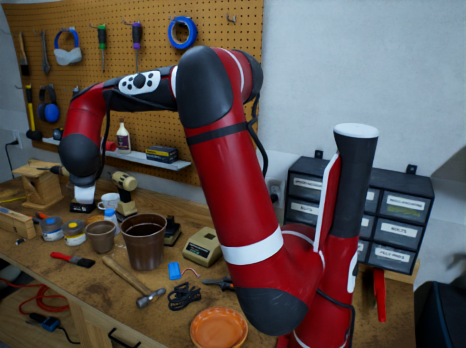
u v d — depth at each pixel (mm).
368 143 548
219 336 840
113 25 1296
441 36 820
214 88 445
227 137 452
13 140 2016
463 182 908
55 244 1235
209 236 1227
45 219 1273
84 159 706
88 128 725
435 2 805
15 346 1630
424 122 911
